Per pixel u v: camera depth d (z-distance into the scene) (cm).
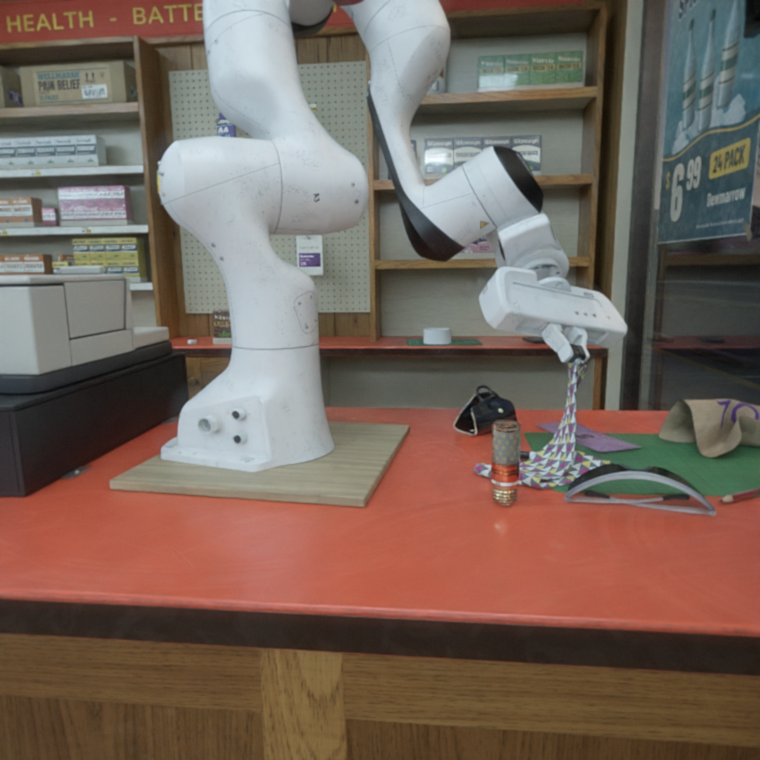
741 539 53.6
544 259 77.7
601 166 216.3
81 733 51.2
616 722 44.9
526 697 45.4
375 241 219.8
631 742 45.7
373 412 103.7
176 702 48.9
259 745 49.4
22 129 243.4
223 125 223.6
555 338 72.3
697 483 67.3
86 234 248.4
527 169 77.3
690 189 154.5
